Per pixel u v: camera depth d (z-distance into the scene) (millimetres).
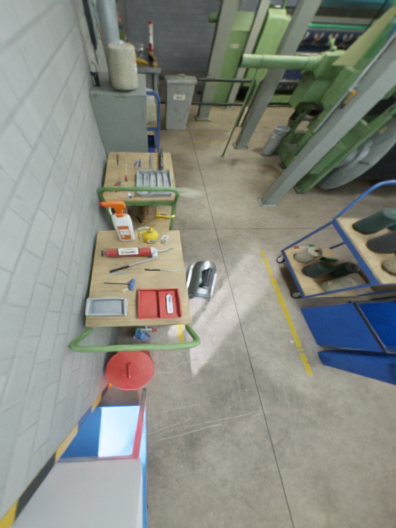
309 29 2675
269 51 2813
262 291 1666
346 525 1007
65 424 562
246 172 2517
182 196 2241
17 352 376
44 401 461
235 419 1214
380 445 1175
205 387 1295
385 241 984
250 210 2164
